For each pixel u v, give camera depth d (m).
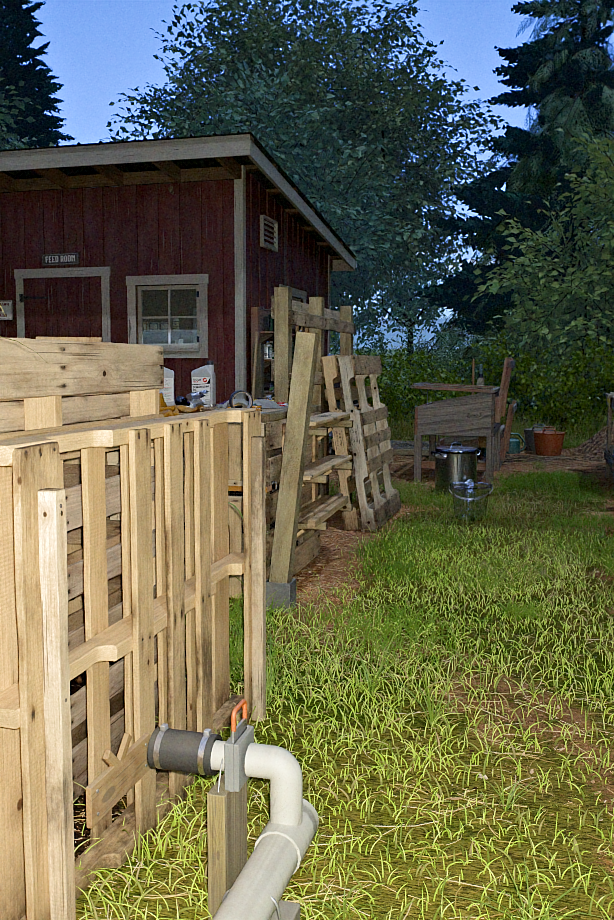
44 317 9.210
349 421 4.933
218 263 8.638
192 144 7.961
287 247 10.031
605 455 8.767
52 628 1.620
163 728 1.872
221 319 8.686
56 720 1.636
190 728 2.638
